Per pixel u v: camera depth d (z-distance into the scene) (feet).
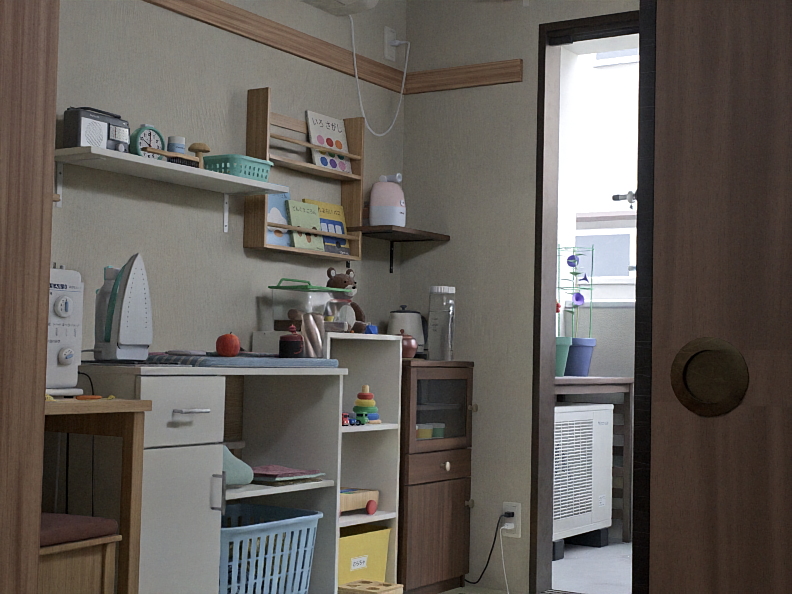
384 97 14.785
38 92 5.774
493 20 14.530
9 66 5.632
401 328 14.209
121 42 11.114
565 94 19.151
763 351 3.724
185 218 11.809
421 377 13.341
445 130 14.807
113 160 10.336
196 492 9.934
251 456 12.278
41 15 5.793
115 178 11.037
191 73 11.897
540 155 14.085
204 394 10.023
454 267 14.635
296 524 11.207
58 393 8.936
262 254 12.795
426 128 14.956
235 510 12.086
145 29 11.373
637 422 3.925
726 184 3.814
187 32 11.854
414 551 13.193
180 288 11.742
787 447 3.670
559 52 14.440
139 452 9.041
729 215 3.803
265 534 10.834
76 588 8.557
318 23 13.661
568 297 19.192
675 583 3.833
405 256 15.020
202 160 11.501
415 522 13.214
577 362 18.007
